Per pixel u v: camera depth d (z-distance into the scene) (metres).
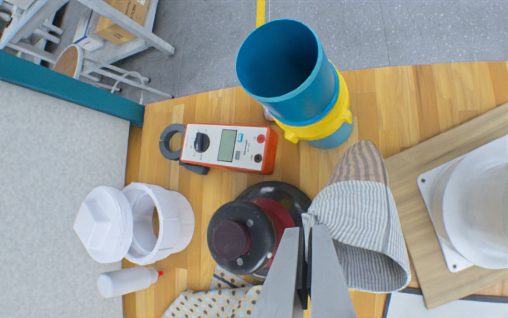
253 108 0.447
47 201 0.382
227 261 0.302
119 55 1.745
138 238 0.464
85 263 0.437
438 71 0.329
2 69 0.299
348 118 0.281
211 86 1.586
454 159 0.294
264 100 0.216
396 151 0.345
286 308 0.086
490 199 0.163
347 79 0.386
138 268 0.431
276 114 0.258
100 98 0.467
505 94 0.284
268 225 0.292
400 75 0.353
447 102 0.320
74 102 0.426
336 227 0.121
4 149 0.318
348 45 1.261
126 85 1.959
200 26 1.705
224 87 1.544
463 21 1.019
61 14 2.964
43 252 0.366
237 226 0.287
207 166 0.471
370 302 0.331
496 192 0.155
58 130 0.403
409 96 0.344
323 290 0.089
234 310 0.389
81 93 0.430
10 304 0.300
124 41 1.733
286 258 0.107
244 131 0.407
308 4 1.384
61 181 0.407
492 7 0.952
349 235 0.118
